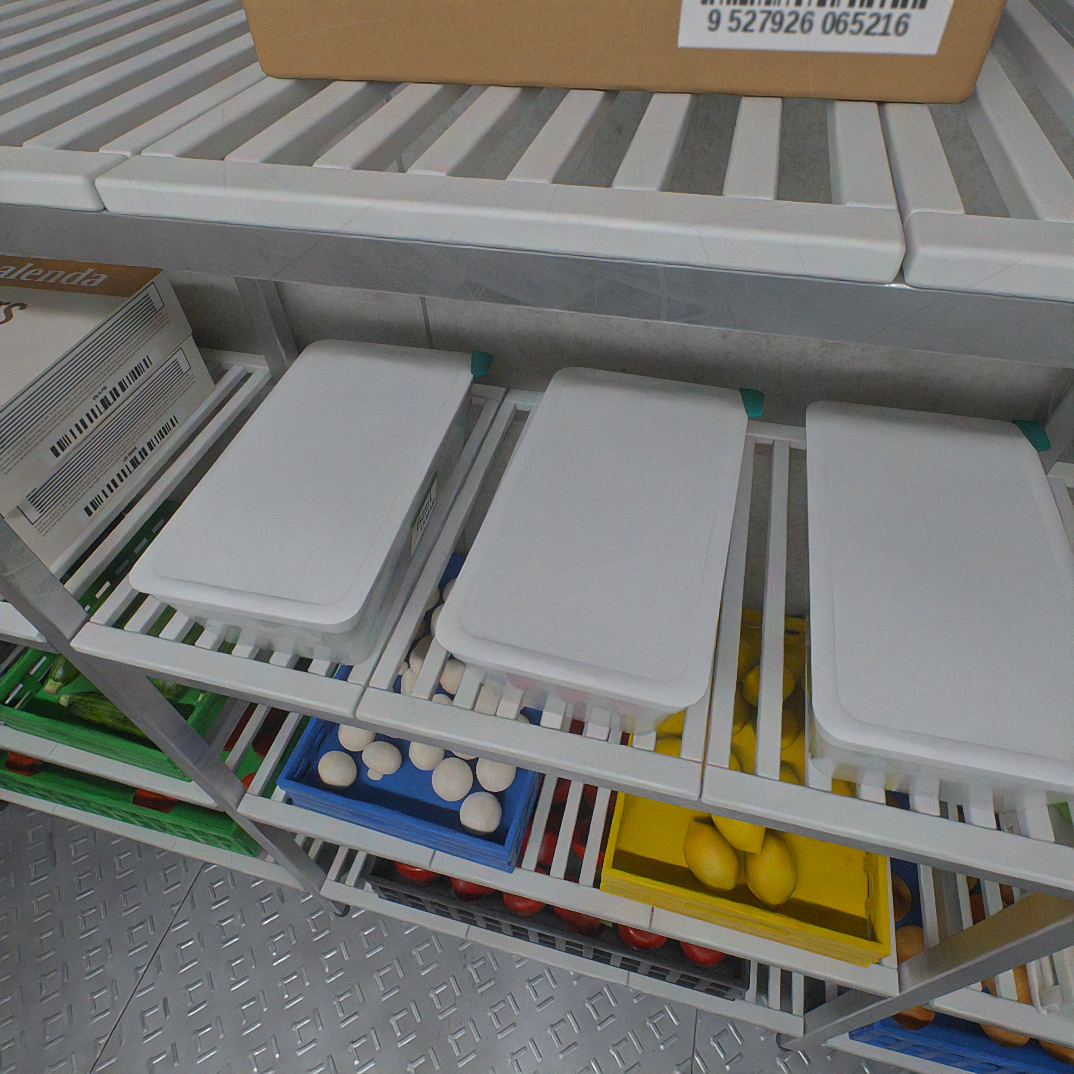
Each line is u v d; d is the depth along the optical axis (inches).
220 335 35.21
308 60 11.83
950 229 7.56
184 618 23.74
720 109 22.21
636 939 40.76
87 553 45.59
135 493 28.50
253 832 38.09
